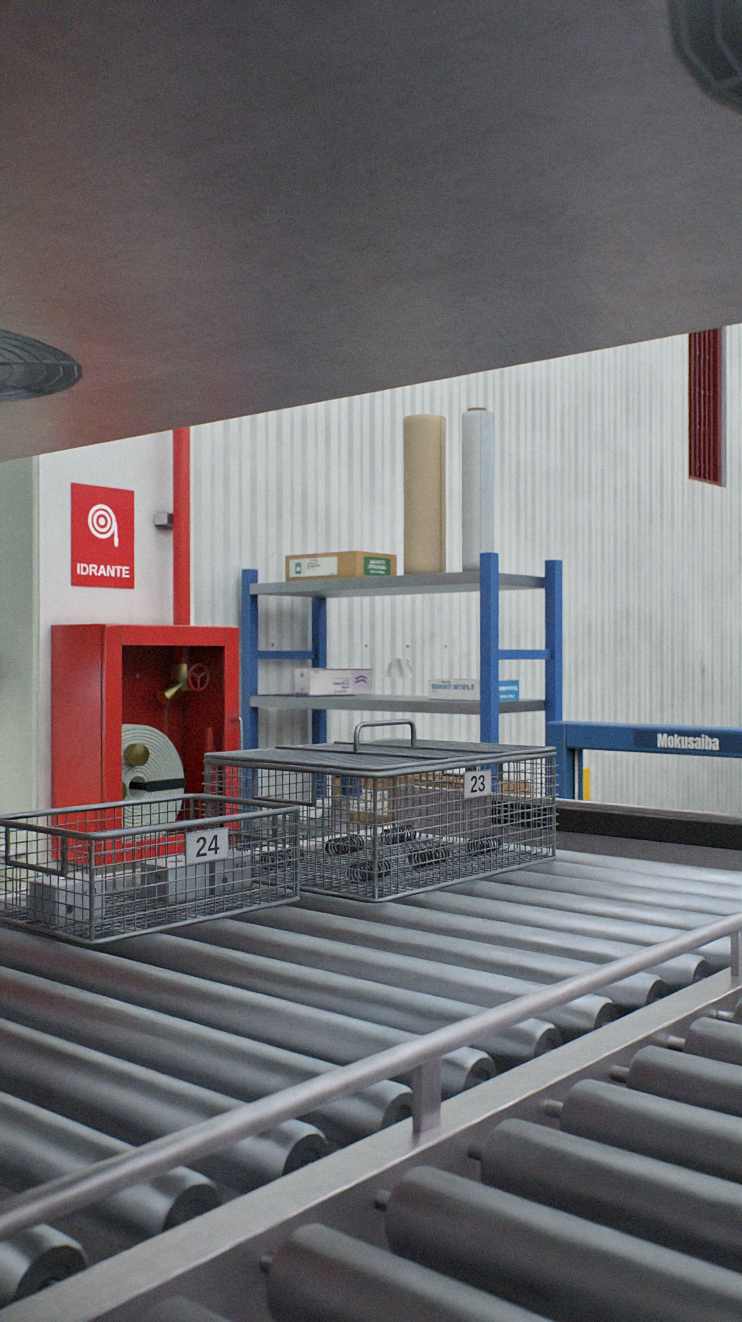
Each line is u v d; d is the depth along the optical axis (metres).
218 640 3.127
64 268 0.676
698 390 6.836
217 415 1.090
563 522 5.605
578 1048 0.889
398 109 0.480
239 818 1.309
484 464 3.562
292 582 3.842
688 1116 0.742
